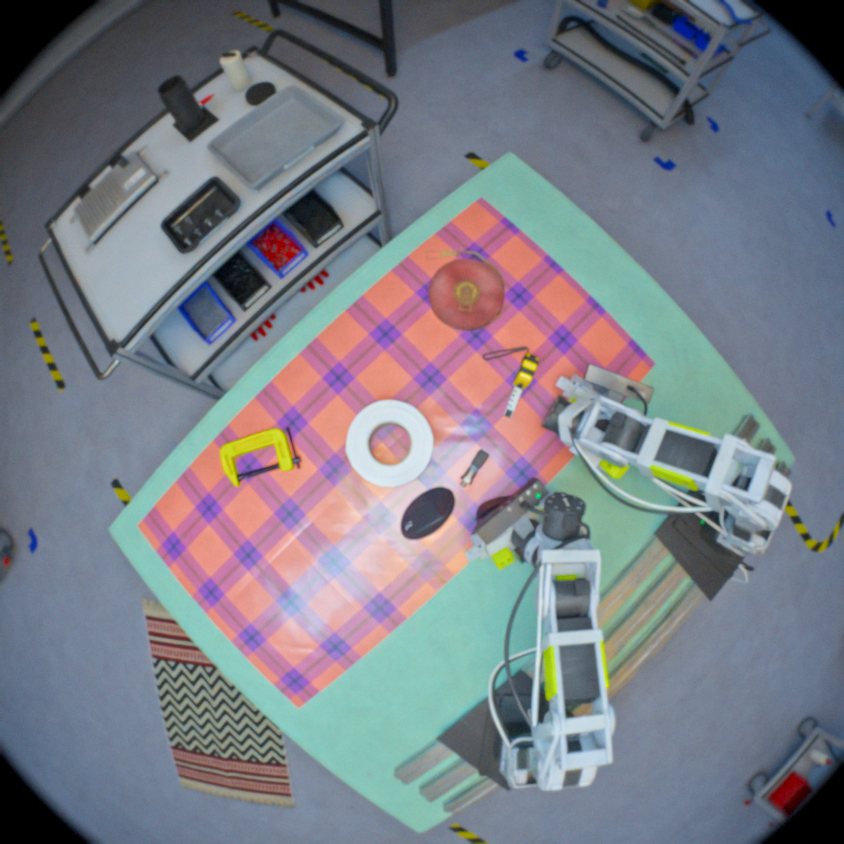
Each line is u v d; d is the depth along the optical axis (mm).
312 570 907
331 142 925
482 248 980
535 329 959
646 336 959
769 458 492
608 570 906
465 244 981
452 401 943
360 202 1289
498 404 942
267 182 903
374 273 974
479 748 819
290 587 903
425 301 966
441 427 938
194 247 886
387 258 978
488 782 813
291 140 924
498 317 958
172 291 870
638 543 911
